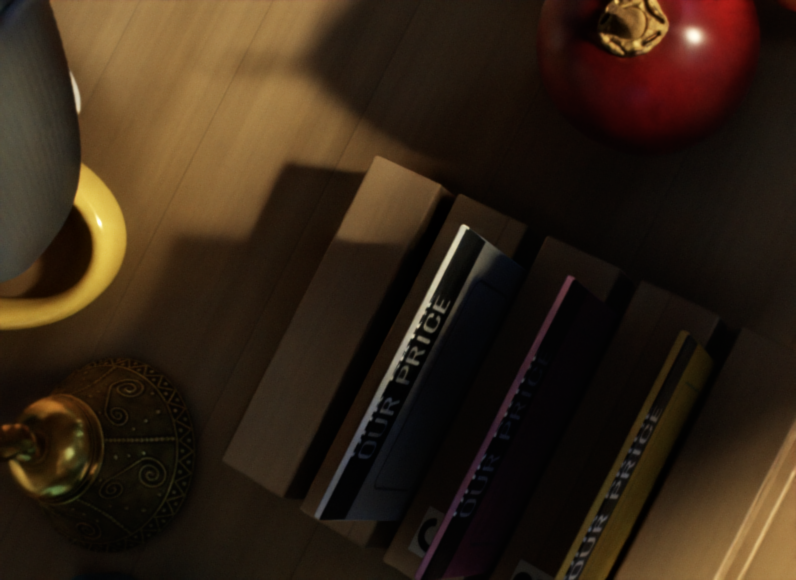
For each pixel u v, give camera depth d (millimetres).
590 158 325
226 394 350
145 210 371
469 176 336
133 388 346
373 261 315
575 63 273
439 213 319
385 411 265
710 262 309
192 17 377
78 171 133
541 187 328
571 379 282
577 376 285
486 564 289
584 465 287
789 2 276
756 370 277
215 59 371
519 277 302
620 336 290
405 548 299
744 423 276
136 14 385
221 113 367
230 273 357
